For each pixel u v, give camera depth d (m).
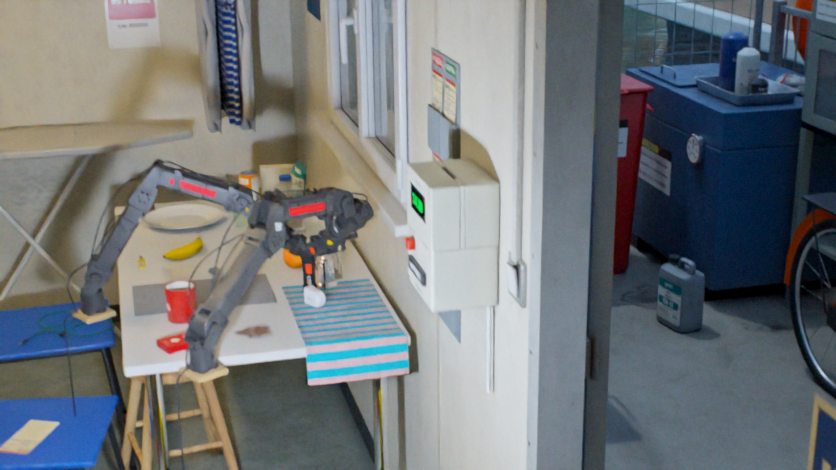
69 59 4.817
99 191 5.011
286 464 4.018
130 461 3.981
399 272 3.370
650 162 5.702
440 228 2.380
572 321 2.229
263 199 3.026
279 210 2.980
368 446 4.086
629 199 5.531
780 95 5.094
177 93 4.960
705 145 5.150
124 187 5.030
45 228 4.755
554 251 2.174
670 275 4.992
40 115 4.858
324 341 3.125
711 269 5.201
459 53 2.581
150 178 3.179
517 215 2.265
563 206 2.150
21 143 4.553
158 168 3.173
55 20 4.758
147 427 3.668
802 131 5.002
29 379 4.667
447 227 2.383
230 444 3.782
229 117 4.559
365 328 3.216
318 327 3.227
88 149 4.491
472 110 2.526
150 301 3.416
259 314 3.321
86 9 4.772
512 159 2.250
